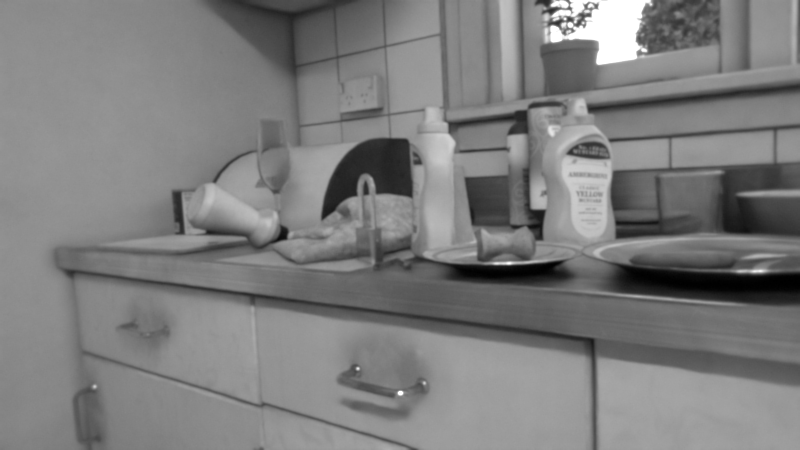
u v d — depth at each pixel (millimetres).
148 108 1248
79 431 1097
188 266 841
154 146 1260
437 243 742
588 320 488
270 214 957
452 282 569
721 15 1034
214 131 1373
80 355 1151
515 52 1245
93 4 1158
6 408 1055
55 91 1108
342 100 1422
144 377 996
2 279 1046
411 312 602
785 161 916
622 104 1048
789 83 880
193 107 1330
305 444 758
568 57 1076
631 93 1014
